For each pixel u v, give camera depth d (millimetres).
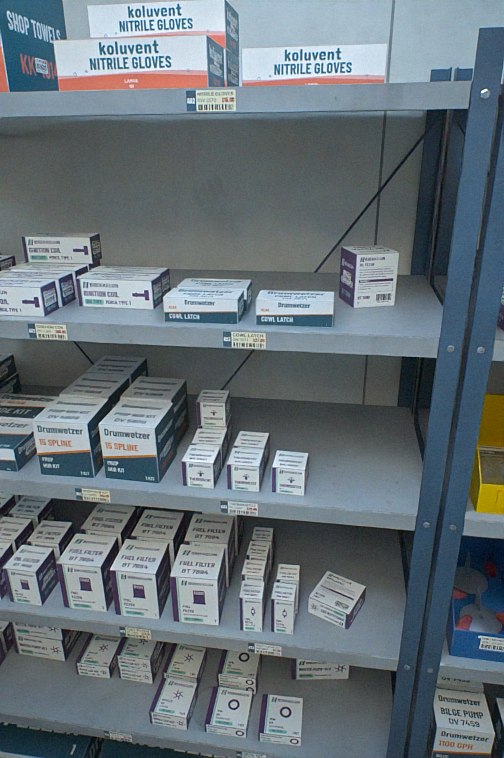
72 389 1234
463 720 1261
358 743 1350
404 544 1582
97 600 1261
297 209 1290
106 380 1280
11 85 869
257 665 1484
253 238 1332
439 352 885
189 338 944
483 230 824
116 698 1465
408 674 1159
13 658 1582
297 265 1340
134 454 1093
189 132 1263
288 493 1072
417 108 760
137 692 1480
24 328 987
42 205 1382
